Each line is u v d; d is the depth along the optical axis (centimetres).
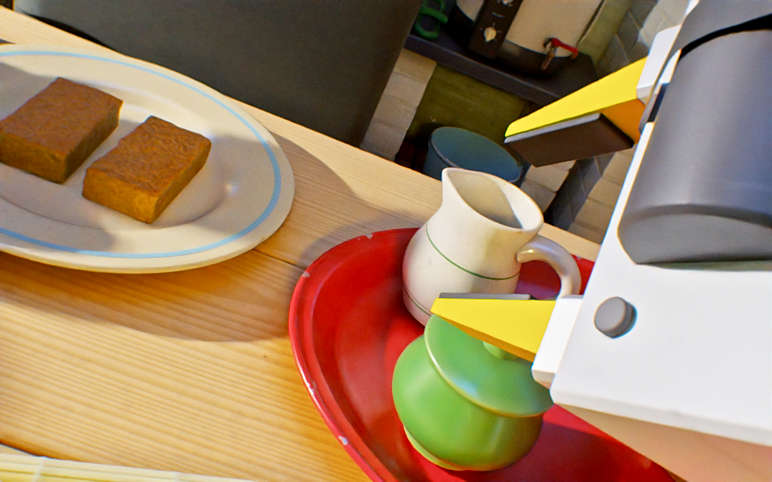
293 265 45.0
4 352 32.3
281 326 40.0
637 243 10.1
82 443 30.2
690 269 9.9
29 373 31.9
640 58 188.7
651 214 9.2
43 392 31.4
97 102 46.0
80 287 37.0
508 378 32.5
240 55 86.1
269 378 36.7
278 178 47.6
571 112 16.6
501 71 180.8
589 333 10.8
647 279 10.4
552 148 17.8
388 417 37.3
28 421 30.1
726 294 9.2
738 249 9.1
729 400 8.5
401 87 190.3
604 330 10.4
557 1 170.9
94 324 35.4
